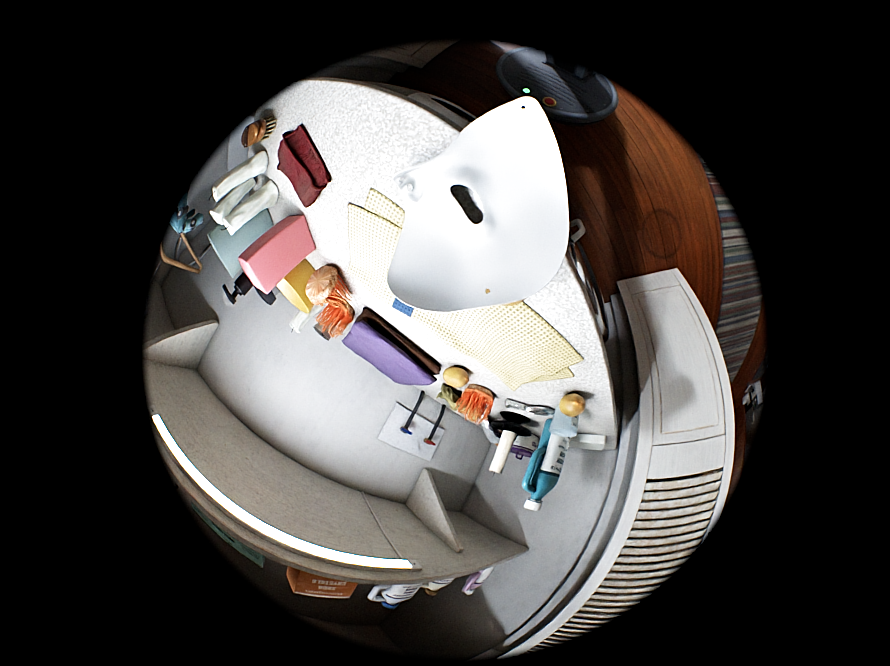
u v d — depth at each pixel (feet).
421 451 2.273
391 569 0.546
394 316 1.109
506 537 1.684
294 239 0.622
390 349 1.204
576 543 1.032
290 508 0.599
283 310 1.469
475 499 2.518
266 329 1.318
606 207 1.644
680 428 0.770
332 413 1.712
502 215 0.386
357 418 1.886
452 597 1.025
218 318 0.839
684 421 0.759
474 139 0.225
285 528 0.387
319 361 1.712
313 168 0.328
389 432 2.061
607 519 0.954
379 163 0.346
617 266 2.315
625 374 1.928
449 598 1.015
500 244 0.413
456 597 1.009
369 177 0.397
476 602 0.826
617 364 2.243
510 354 0.925
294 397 1.461
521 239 0.377
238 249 0.496
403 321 1.114
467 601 0.884
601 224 1.930
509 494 2.228
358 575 0.375
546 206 0.311
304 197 0.418
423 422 2.375
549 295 0.560
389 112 0.176
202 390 0.528
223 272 0.825
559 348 0.729
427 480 2.052
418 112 0.182
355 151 0.301
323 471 1.467
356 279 0.874
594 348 0.636
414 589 0.554
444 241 0.483
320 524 0.671
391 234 0.591
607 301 2.987
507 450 1.556
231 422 0.760
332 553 0.434
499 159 0.268
